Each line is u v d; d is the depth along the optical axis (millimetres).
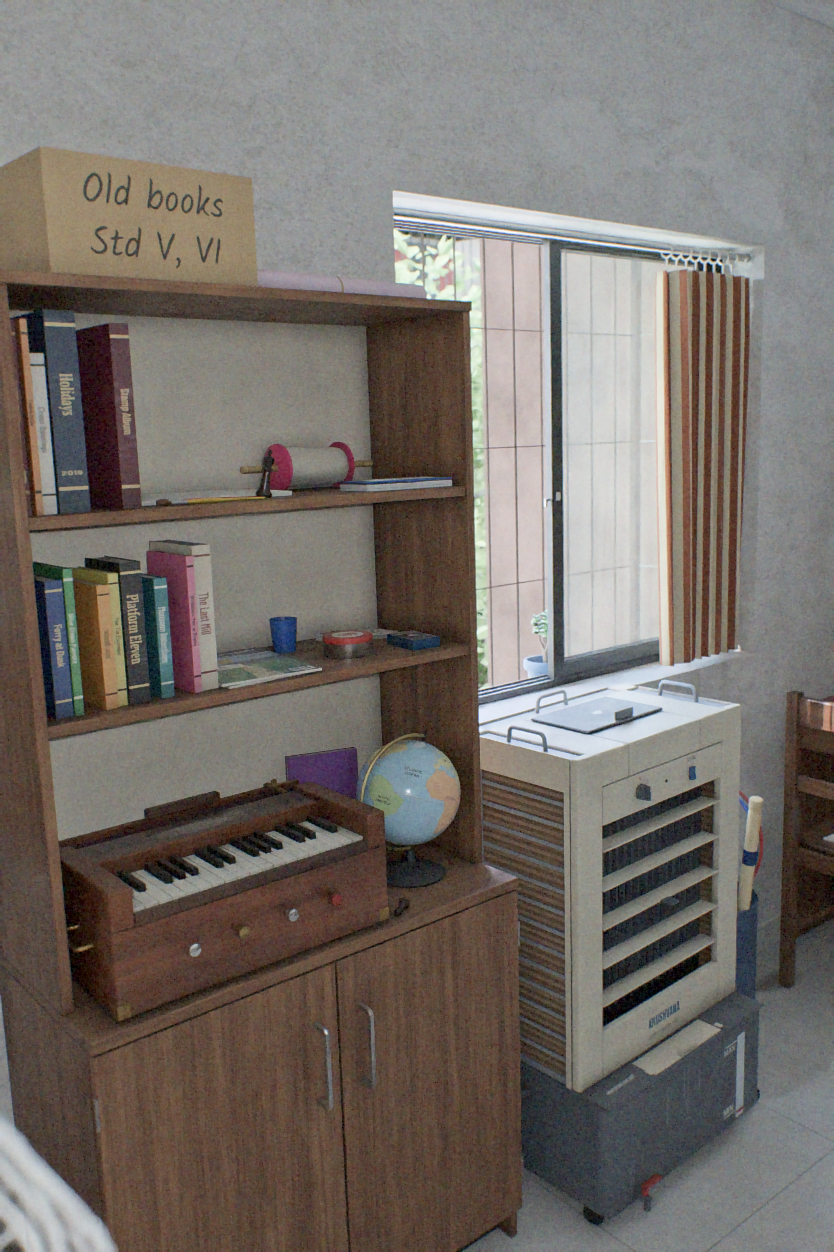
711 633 3110
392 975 1905
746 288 3006
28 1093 1818
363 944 1854
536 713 2440
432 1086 2000
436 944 1965
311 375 2117
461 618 2080
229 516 2038
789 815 3078
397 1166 1966
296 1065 1793
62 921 1609
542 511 3283
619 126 2592
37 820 1597
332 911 1822
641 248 2764
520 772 2178
